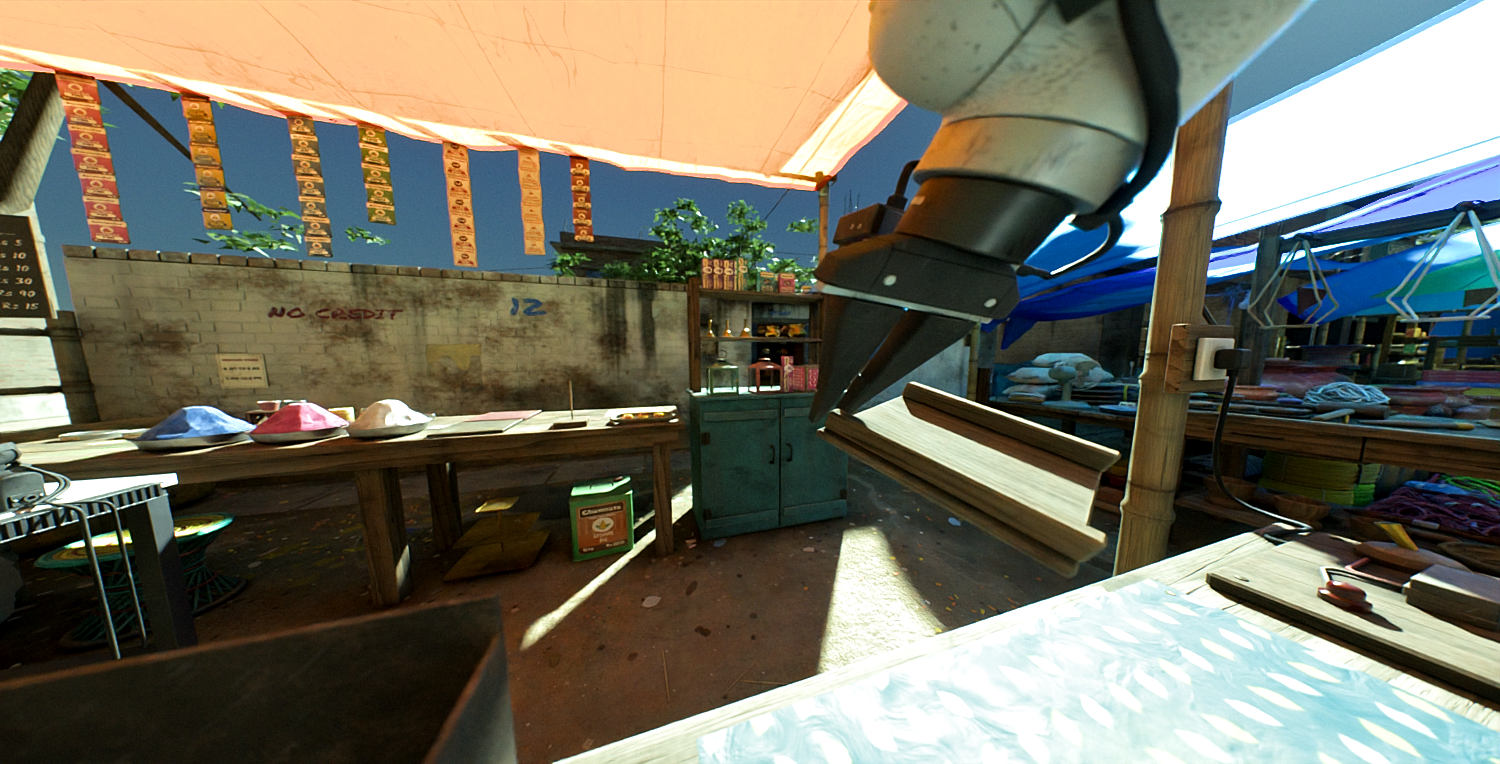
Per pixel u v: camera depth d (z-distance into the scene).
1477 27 0.910
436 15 0.786
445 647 0.117
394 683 0.113
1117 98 0.098
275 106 1.106
